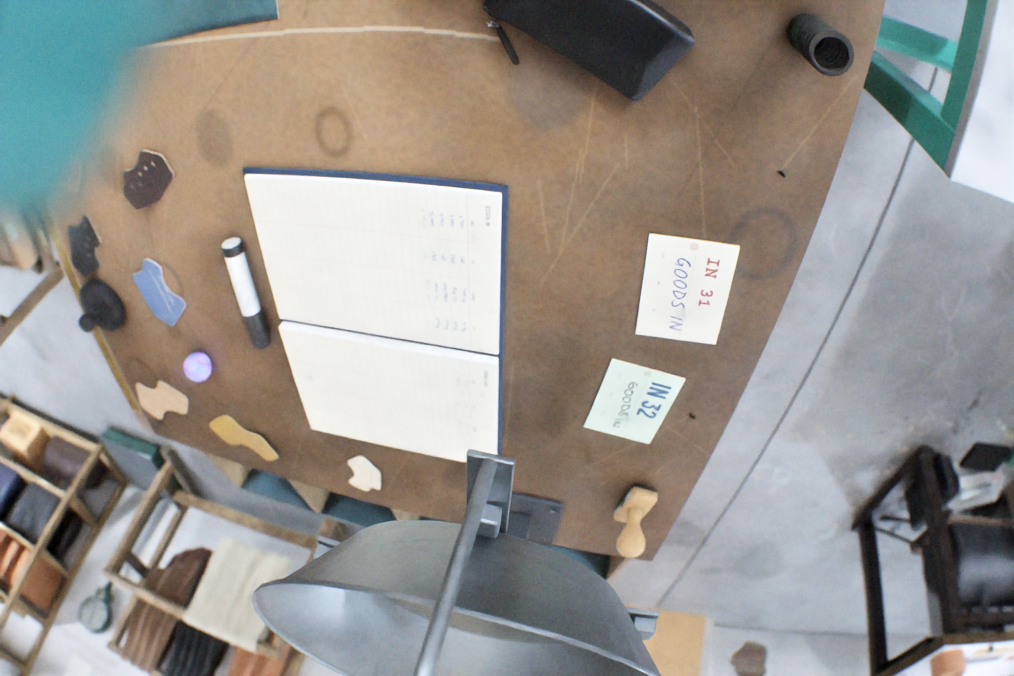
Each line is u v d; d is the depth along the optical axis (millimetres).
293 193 456
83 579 2666
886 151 1067
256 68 387
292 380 645
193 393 722
